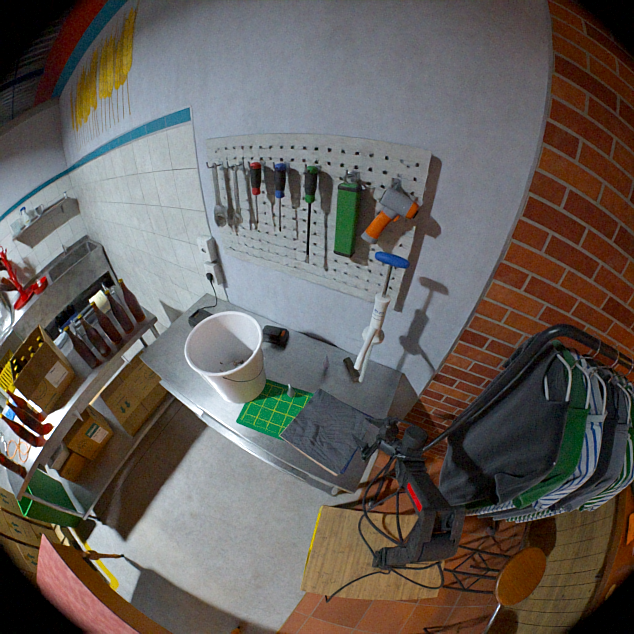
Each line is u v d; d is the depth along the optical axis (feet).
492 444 1.827
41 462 1.716
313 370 3.351
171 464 4.409
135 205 3.833
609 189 0.864
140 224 4.175
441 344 2.770
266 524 3.777
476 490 1.741
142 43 1.297
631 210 0.780
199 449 4.818
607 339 1.512
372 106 1.511
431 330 2.713
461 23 0.685
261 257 3.194
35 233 4.367
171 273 4.760
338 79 1.432
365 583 1.379
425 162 1.574
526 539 2.466
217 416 2.763
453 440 2.913
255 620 1.960
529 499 1.137
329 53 1.273
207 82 1.742
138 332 3.709
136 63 1.584
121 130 2.626
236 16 1.071
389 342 3.147
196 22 1.114
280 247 2.795
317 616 2.198
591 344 0.961
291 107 1.747
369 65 1.260
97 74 1.721
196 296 4.816
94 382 2.904
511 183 1.404
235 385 2.534
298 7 0.952
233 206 2.687
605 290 1.324
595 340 0.947
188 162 2.623
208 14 1.032
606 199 0.932
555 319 1.826
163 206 3.441
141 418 4.401
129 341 3.549
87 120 2.713
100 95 2.124
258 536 3.555
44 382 2.117
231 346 3.197
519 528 3.132
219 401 2.915
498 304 2.104
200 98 1.911
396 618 2.048
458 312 2.397
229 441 5.074
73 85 1.934
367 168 1.812
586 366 1.343
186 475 4.297
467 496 1.848
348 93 1.498
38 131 2.430
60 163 4.234
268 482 4.477
